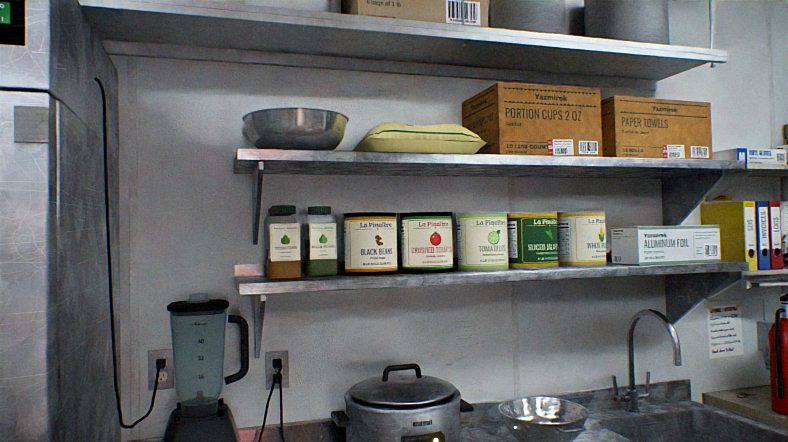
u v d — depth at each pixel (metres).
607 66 1.996
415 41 1.699
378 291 1.858
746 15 2.357
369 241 1.607
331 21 1.518
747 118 2.339
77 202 1.128
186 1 1.412
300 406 1.772
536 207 2.039
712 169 1.915
